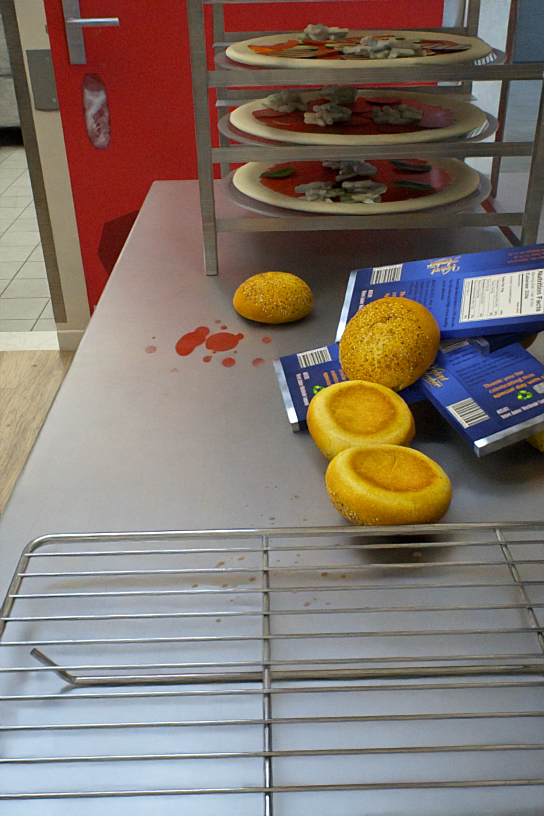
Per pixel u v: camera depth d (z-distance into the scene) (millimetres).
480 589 447
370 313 583
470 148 809
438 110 973
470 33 1067
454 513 505
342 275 855
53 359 2693
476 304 594
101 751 363
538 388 550
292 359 639
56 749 364
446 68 771
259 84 777
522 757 356
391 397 554
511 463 550
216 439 584
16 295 3180
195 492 529
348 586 414
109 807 340
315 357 636
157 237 973
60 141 2403
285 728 371
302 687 391
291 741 365
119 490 533
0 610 405
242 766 355
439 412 610
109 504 520
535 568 460
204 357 696
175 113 2148
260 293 740
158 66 2087
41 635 424
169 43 2061
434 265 637
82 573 427
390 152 811
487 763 354
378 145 807
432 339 571
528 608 401
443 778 348
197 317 769
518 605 400
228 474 546
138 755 331
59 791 346
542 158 801
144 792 317
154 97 2126
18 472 2130
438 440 577
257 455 565
